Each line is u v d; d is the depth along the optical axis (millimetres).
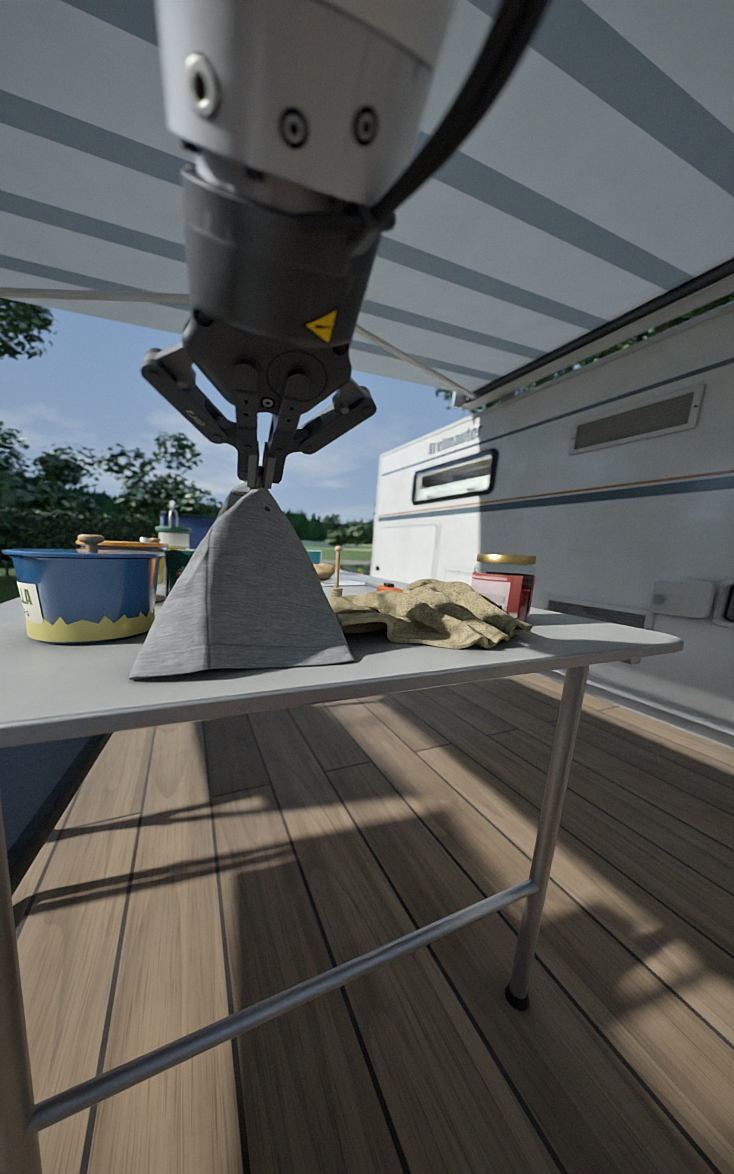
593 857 772
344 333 170
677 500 1491
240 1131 394
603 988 538
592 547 1804
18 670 229
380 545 3749
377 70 99
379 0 89
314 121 104
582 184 1011
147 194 1045
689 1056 468
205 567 245
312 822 837
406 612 369
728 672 1356
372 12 90
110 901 637
